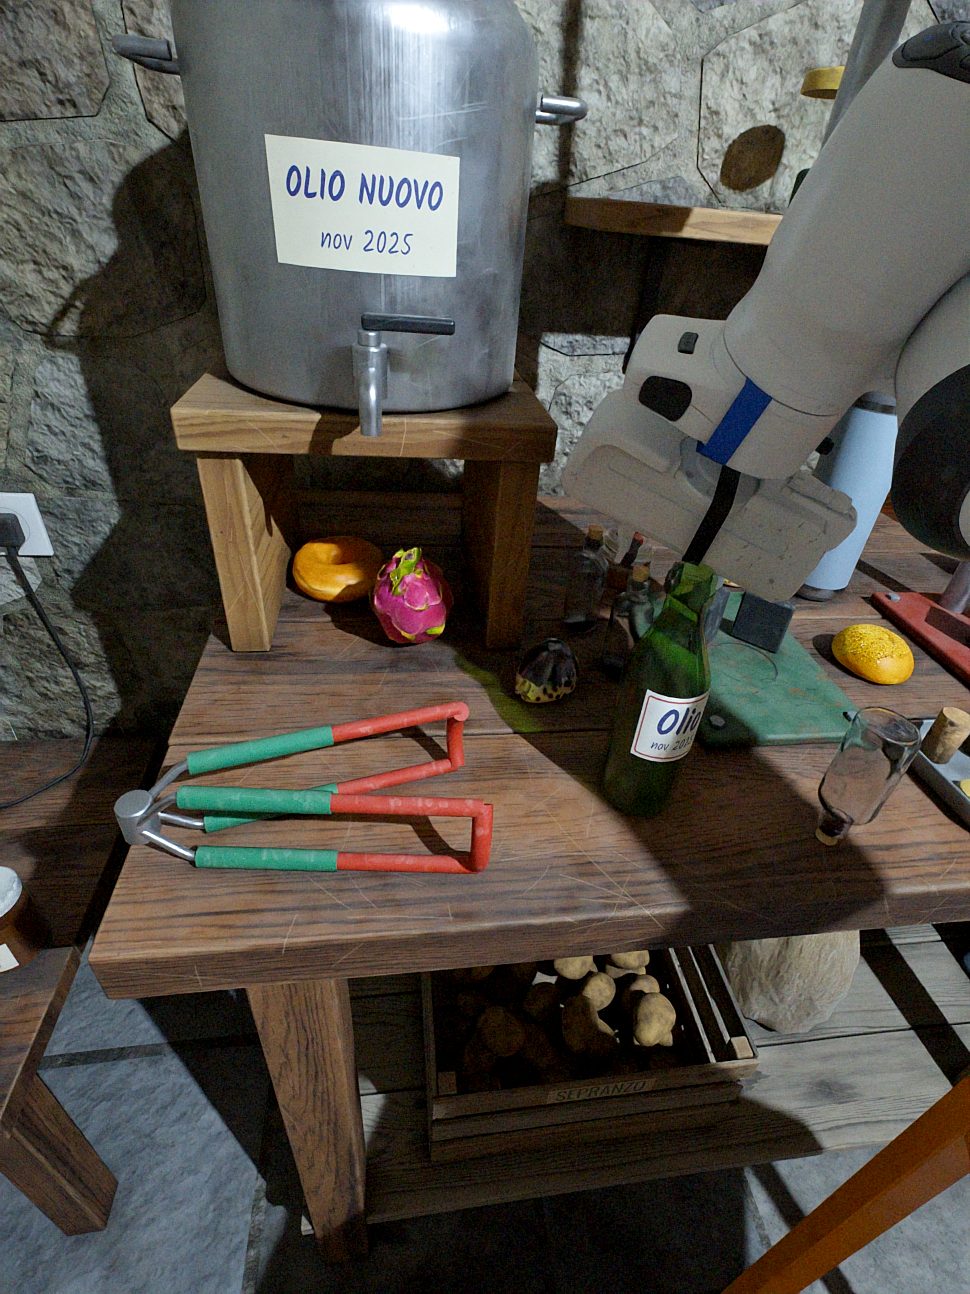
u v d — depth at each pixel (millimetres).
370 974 385
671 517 450
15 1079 663
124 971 349
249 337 448
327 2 335
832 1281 932
